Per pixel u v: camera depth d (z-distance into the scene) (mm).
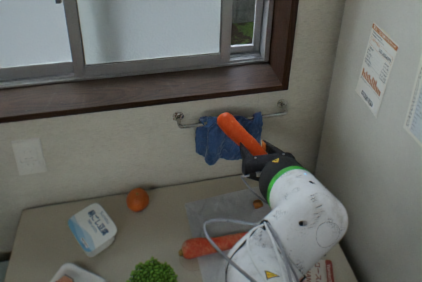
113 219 1130
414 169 832
